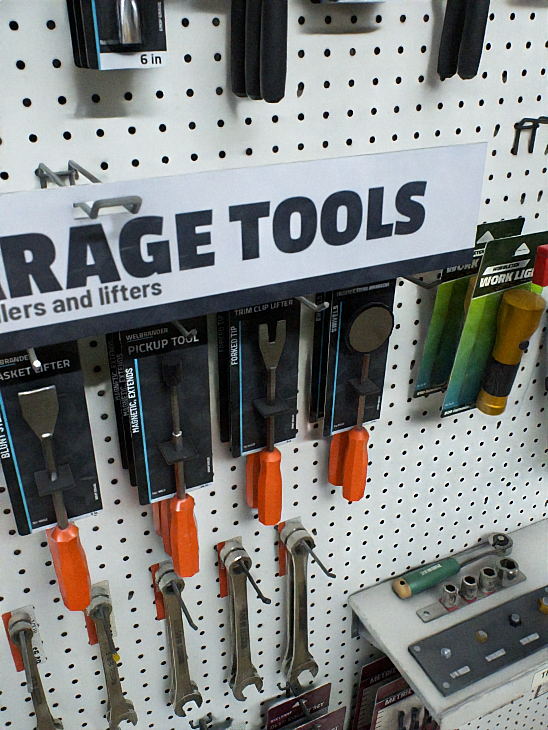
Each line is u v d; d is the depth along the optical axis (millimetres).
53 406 492
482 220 730
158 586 733
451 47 592
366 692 962
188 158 562
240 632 777
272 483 661
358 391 655
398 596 896
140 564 723
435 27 610
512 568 910
